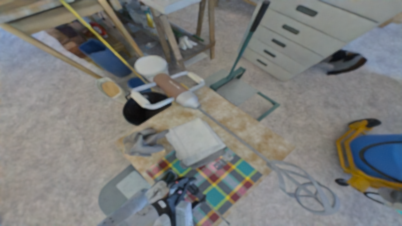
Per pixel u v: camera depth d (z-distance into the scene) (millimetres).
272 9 871
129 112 926
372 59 1402
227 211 387
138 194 582
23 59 1447
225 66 1377
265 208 845
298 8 768
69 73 1354
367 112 1133
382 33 1585
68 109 1171
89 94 1239
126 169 696
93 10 673
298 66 1026
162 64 1041
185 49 1087
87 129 1088
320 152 993
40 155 1001
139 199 549
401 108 1147
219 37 1580
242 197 402
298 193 393
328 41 771
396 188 680
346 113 1131
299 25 819
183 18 1754
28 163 977
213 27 1053
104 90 976
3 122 1122
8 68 1391
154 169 437
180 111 531
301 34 847
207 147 434
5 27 535
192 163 431
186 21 1725
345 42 725
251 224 811
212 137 447
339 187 892
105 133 1072
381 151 741
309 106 1163
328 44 781
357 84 1262
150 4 648
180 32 1119
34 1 539
